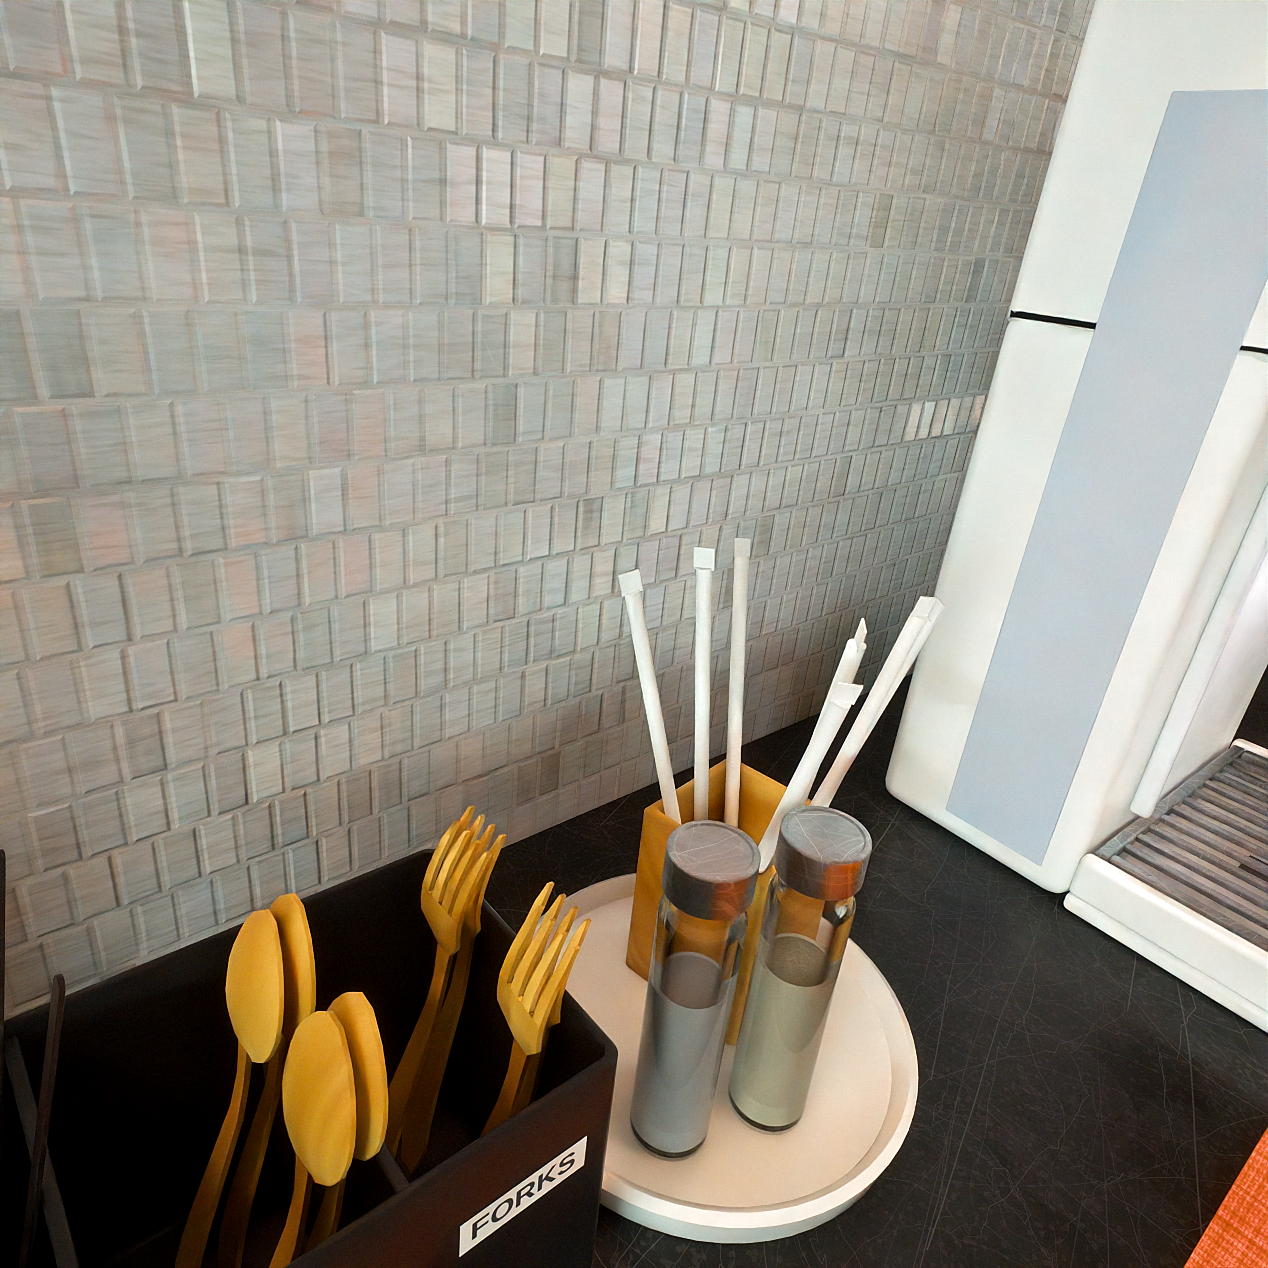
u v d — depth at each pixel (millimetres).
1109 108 442
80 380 320
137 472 342
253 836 439
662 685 596
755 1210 355
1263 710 817
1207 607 499
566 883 533
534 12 370
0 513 320
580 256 428
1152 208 436
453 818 521
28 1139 249
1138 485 466
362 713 451
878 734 718
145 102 301
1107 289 459
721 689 641
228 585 382
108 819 389
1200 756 636
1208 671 514
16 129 284
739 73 445
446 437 420
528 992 283
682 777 641
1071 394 483
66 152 294
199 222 324
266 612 397
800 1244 364
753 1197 369
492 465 442
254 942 274
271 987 270
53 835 377
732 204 474
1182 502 454
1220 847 561
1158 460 457
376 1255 239
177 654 380
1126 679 494
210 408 350
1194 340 434
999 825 572
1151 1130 426
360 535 411
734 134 457
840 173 515
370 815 481
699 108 438
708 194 461
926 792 610
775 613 646
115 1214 329
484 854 310
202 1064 327
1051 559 509
